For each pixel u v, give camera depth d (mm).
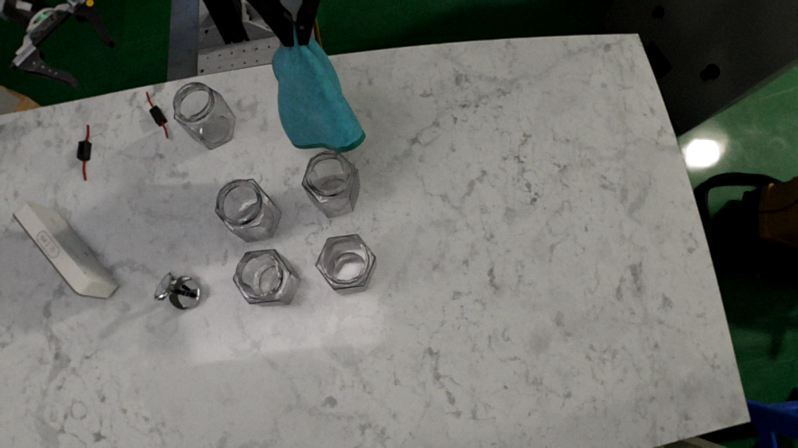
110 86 1497
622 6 1455
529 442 590
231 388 602
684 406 603
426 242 659
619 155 700
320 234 659
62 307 622
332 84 442
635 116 719
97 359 605
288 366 612
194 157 685
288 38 391
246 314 628
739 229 1361
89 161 682
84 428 579
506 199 677
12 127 696
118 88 1494
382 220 666
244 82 719
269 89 716
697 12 1194
